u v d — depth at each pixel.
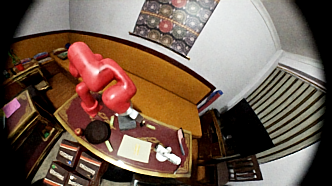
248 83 0.888
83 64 0.109
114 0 0.394
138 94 0.966
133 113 0.253
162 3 0.480
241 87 1.002
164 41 0.859
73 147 0.214
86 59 0.113
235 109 0.808
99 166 0.250
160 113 0.910
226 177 0.435
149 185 0.336
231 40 0.596
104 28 0.734
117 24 0.711
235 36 0.530
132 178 0.454
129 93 0.201
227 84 1.074
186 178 0.666
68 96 0.637
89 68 0.121
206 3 0.367
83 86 0.249
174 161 0.318
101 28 0.725
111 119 0.443
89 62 0.120
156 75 1.176
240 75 0.871
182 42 0.825
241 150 0.528
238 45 0.592
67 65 0.556
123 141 0.376
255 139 0.406
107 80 0.169
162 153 0.353
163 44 0.882
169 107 1.058
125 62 1.094
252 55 0.564
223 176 0.450
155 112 0.888
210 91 1.174
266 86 0.544
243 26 0.375
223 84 1.101
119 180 0.399
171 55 1.010
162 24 0.695
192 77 1.077
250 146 0.433
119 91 0.176
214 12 0.426
